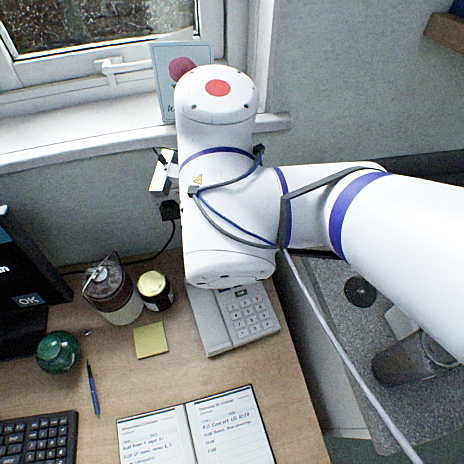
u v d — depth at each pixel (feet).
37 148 1.613
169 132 1.674
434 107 2.033
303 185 0.974
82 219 2.203
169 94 1.593
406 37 1.551
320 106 1.852
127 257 2.669
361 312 1.785
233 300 2.282
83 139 1.653
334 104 1.859
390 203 0.620
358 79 1.734
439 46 1.631
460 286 0.389
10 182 1.766
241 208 0.942
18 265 1.584
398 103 1.943
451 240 0.431
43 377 1.970
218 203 0.939
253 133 1.926
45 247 2.360
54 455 1.612
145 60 1.882
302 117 1.898
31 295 1.801
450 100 2.004
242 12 1.708
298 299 2.398
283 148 2.085
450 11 1.440
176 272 2.572
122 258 2.661
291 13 1.351
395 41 1.561
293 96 1.755
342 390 1.739
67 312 2.311
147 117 1.786
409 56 1.655
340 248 0.814
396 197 0.617
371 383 1.509
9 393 1.887
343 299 1.846
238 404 1.868
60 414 1.767
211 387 1.972
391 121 2.070
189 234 0.962
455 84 1.891
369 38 1.523
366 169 0.889
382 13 1.419
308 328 2.249
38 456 1.604
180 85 0.995
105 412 1.843
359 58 1.617
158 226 2.477
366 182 0.768
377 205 0.655
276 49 1.494
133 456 1.646
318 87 1.734
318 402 2.234
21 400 1.861
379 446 1.348
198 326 2.201
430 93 1.918
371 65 1.667
